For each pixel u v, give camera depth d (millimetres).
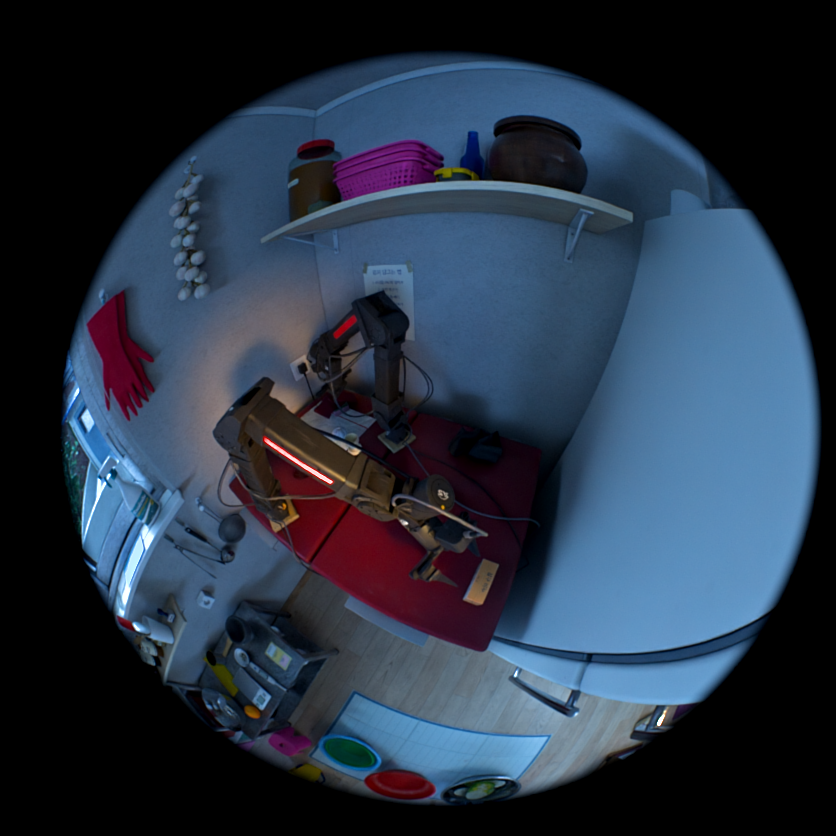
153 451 302
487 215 425
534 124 113
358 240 583
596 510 370
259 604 748
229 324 477
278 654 490
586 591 268
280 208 410
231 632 448
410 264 598
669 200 151
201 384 447
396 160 234
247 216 326
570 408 705
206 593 436
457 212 443
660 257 211
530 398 750
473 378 794
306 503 563
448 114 195
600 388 538
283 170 299
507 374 729
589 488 443
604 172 204
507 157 187
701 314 137
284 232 375
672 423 206
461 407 902
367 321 443
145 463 271
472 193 253
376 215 449
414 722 512
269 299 581
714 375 125
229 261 371
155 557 250
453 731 461
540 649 286
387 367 528
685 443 171
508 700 619
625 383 383
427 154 241
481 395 827
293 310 698
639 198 207
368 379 1011
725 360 104
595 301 464
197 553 438
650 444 253
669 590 110
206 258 291
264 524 499
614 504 310
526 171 198
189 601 340
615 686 77
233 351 528
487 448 642
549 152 148
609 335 501
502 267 514
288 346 742
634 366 349
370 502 333
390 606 395
